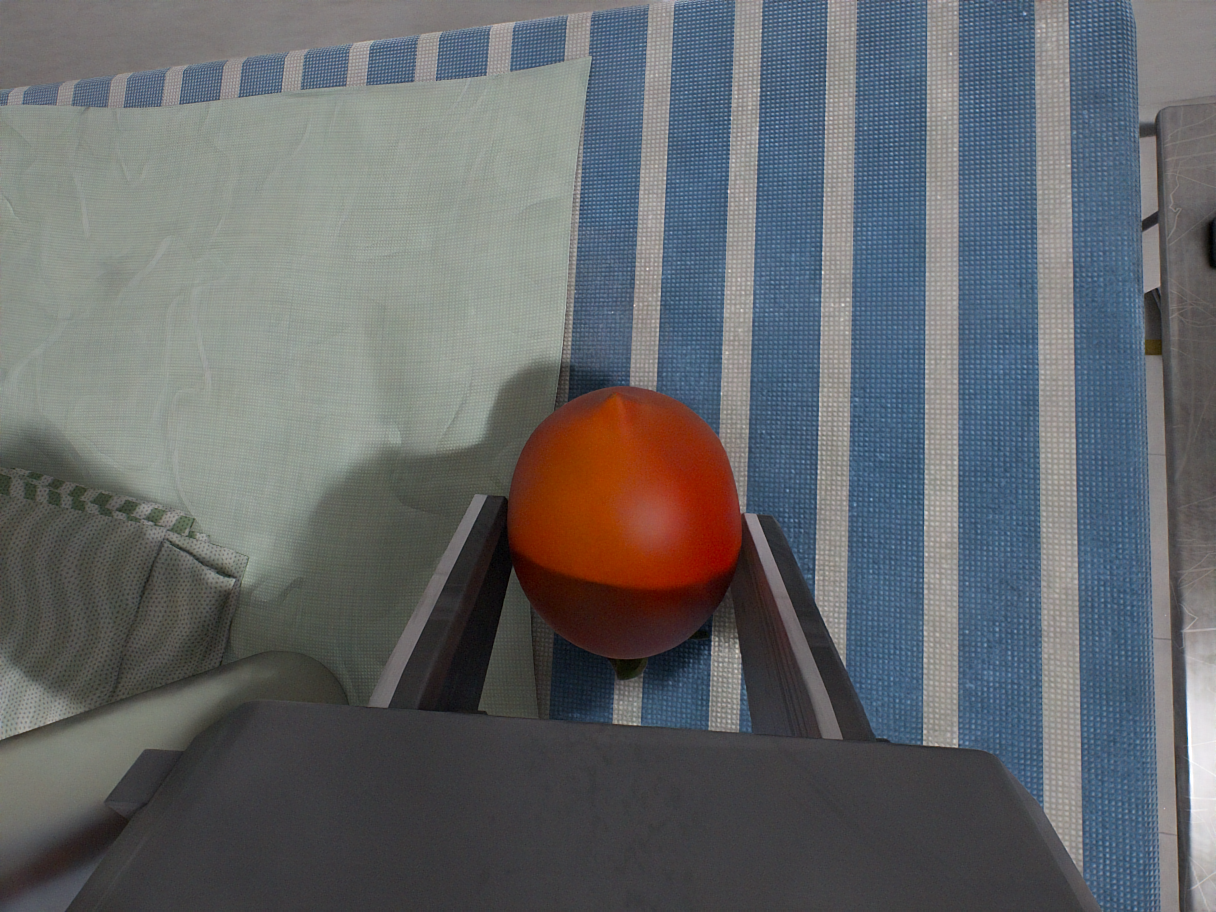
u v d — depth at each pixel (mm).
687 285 160
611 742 56
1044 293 141
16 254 213
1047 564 135
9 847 86
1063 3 146
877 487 145
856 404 148
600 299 165
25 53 310
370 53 190
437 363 172
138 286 200
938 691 137
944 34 152
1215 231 140
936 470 142
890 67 154
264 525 180
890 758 56
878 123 153
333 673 170
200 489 186
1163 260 146
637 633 97
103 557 175
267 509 180
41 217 212
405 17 273
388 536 170
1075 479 136
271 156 192
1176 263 143
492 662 160
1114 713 130
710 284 159
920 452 143
